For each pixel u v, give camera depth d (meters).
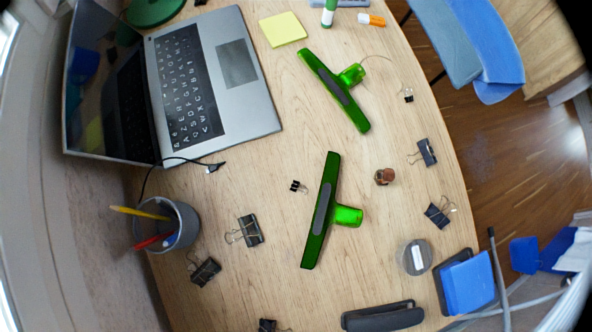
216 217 0.472
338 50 0.524
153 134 0.462
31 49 0.209
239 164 0.485
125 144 0.377
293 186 0.477
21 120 0.201
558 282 0.821
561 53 0.796
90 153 0.299
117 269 0.377
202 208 0.473
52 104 0.279
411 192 0.488
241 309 0.451
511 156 1.298
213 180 0.480
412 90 0.518
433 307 0.459
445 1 0.529
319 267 0.465
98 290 0.306
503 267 1.204
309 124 0.499
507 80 0.439
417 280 0.466
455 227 0.482
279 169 0.486
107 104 0.353
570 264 0.399
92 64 0.329
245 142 0.491
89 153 0.297
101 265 0.336
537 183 1.284
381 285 0.464
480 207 1.246
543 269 1.026
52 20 0.262
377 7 0.547
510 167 1.287
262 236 0.470
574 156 1.347
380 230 0.477
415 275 0.436
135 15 0.508
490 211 1.245
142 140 0.424
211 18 0.515
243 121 0.485
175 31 0.509
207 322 0.445
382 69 0.522
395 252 0.472
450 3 0.513
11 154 0.180
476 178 1.267
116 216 0.427
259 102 0.490
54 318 0.186
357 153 0.495
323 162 0.490
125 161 0.368
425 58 1.354
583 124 1.417
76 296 0.249
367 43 0.529
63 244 0.258
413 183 0.491
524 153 1.307
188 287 0.453
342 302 0.458
